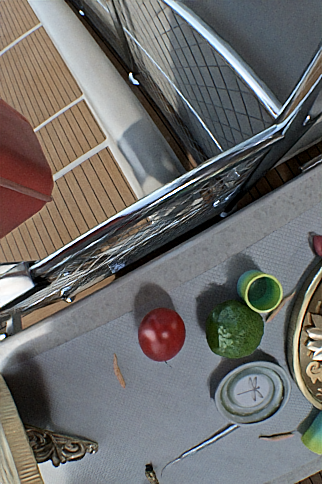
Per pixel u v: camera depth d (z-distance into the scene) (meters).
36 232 1.282
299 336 0.244
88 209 1.239
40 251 1.271
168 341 0.225
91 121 1.541
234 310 0.232
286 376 0.241
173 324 0.229
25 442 0.183
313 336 0.234
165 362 0.269
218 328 0.230
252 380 0.261
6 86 2.002
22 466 0.163
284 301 0.264
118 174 1.225
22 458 0.169
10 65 2.022
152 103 0.959
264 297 0.267
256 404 0.257
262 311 0.228
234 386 0.264
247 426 0.243
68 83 1.877
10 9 2.140
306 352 0.242
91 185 1.245
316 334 0.233
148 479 0.263
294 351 0.243
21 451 0.173
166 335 0.224
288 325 0.266
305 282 0.263
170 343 0.226
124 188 1.216
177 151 0.931
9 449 0.169
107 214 1.222
